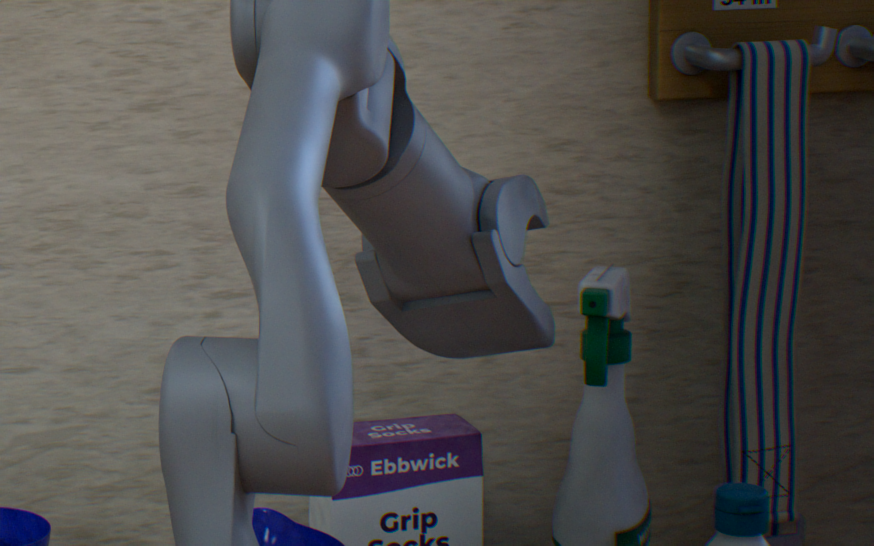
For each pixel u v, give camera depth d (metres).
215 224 1.470
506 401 1.518
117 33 1.440
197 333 1.481
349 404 0.838
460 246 1.103
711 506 1.553
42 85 1.439
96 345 1.474
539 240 1.502
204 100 1.455
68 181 1.452
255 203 0.854
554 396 1.522
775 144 1.429
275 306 0.831
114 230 1.462
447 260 1.107
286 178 0.861
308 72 0.921
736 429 1.462
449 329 1.160
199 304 1.478
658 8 1.466
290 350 0.825
